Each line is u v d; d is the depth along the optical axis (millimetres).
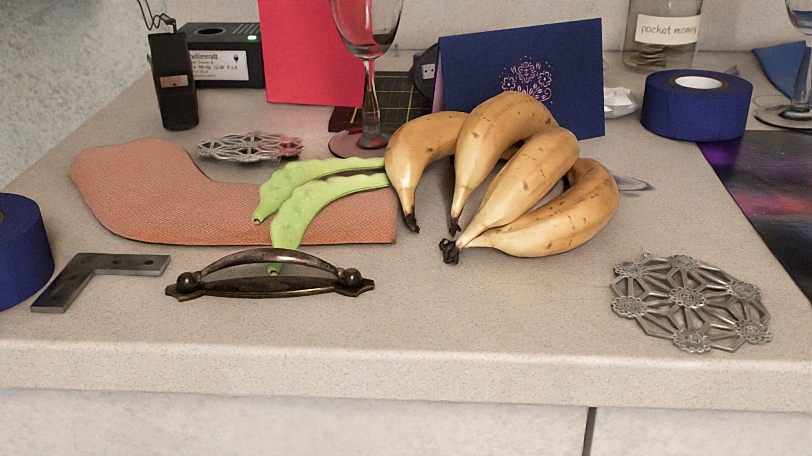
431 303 428
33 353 401
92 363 402
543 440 442
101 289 444
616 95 679
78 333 406
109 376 406
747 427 429
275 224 472
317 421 445
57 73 980
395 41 899
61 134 1021
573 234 459
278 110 719
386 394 400
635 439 438
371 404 437
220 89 778
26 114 1010
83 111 1003
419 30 891
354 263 467
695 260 459
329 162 564
